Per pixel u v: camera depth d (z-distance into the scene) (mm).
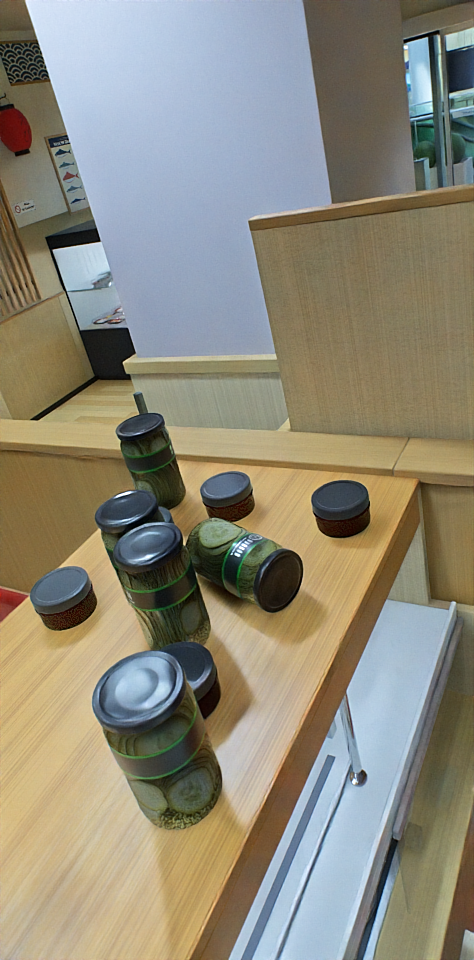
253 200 1574
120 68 1555
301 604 822
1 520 1744
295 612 812
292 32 1334
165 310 1885
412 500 985
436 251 928
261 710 691
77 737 714
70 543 1637
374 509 968
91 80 1609
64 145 5377
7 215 4932
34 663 837
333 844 802
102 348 5620
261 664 749
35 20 1594
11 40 4860
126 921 534
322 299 1055
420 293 972
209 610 852
